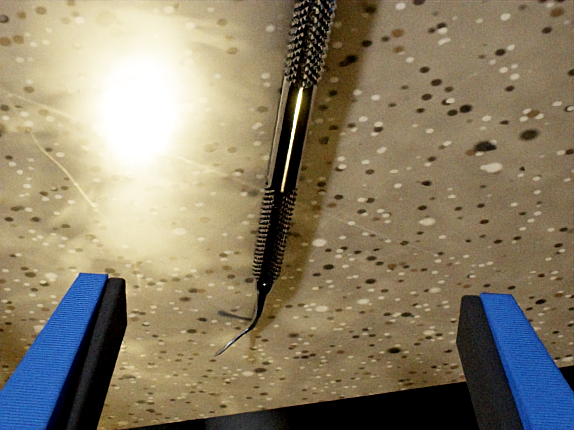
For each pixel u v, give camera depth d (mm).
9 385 79
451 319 202
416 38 131
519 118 146
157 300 195
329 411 1725
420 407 1972
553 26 129
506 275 186
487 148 152
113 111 145
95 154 154
